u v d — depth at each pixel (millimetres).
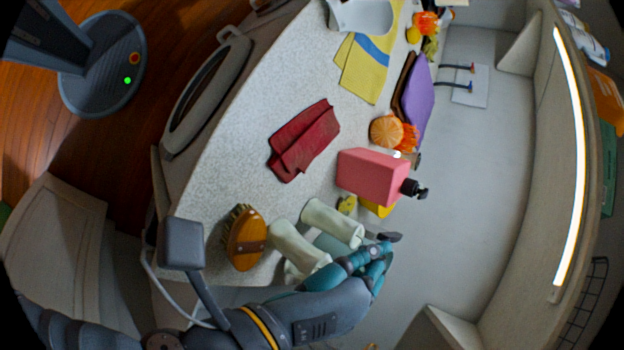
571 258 96
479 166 583
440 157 686
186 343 73
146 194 845
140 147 780
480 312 376
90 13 343
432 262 553
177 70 822
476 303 400
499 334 196
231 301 748
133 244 742
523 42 423
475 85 680
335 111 375
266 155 294
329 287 154
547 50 298
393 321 523
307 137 313
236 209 278
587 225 87
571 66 153
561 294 83
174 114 635
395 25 436
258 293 709
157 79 760
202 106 425
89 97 411
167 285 412
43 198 251
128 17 425
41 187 262
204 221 245
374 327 544
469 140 638
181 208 218
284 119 300
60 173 427
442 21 621
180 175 427
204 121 442
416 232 630
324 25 300
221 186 254
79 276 234
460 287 460
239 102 243
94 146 582
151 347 57
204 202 240
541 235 248
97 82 422
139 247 762
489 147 580
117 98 510
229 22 924
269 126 285
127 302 408
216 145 236
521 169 476
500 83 617
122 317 327
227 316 108
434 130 740
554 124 292
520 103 537
